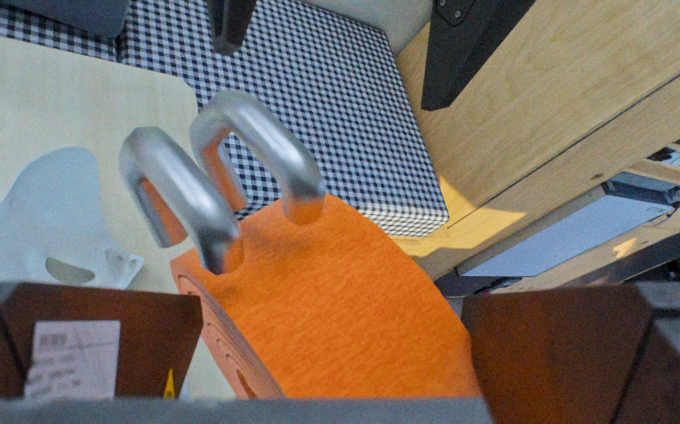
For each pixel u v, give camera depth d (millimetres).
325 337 135
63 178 425
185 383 452
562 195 1363
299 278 145
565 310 87
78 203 443
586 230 1589
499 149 1244
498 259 1651
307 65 1177
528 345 103
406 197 1144
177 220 187
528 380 103
